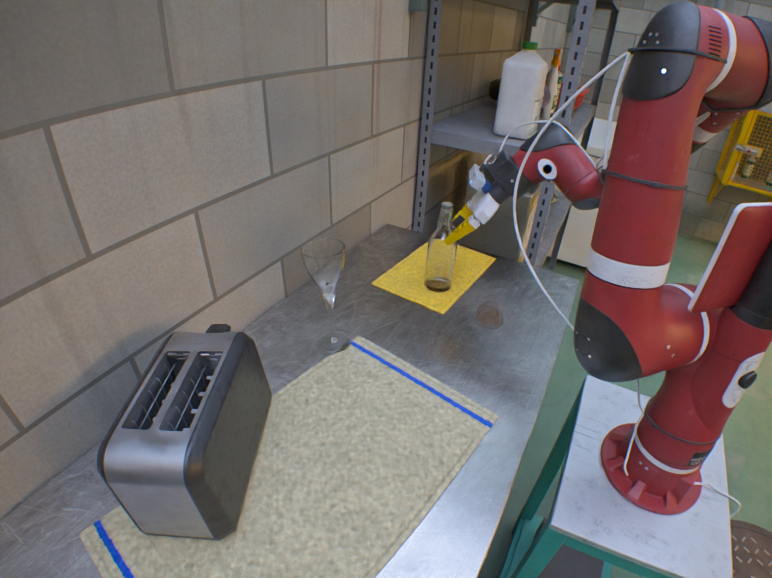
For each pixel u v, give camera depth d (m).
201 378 0.602
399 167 1.370
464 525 0.579
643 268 0.496
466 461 0.669
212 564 0.503
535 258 1.422
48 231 0.498
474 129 1.425
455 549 0.549
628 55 0.457
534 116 1.310
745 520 1.416
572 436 0.830
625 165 0.473
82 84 0.477
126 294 0.638
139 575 0.477
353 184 1.154
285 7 0.733
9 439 0.510
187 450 0.451
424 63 1.293
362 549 0.539
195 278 0.761
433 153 1.586
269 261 0.939
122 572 0.476
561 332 0.960
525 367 0.859
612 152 0.498
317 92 0.898
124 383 0.678
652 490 0.701
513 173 0.869
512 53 2.113
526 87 1.254
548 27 2.689
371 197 1.267
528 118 1.303
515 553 1.215
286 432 0.691
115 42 0.494
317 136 0.950
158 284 0.689
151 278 0.673
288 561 0.518
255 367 0.654
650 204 0.464
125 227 0.602
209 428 0.487
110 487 0.447
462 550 0.548
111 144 0.541
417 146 1.441
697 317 0.571
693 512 0.683
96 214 0.554
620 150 0.479
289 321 0.942
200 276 0.770
